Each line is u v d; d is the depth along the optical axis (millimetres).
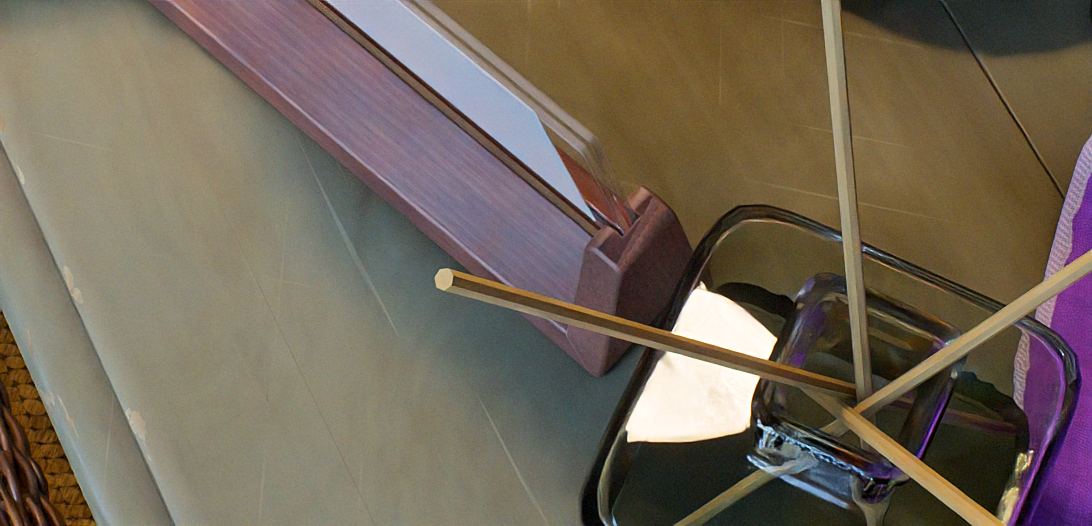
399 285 578
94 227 582
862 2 608
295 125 593
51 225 582
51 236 581
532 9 606
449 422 566
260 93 594
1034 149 594
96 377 571
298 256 580
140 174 588
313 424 565
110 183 587
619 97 598
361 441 563
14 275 582
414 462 562
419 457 562
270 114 594
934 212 587
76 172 588
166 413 565
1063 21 607
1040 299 439
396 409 567
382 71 588
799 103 598
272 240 582
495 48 602
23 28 602
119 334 572
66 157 589
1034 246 584
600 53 602
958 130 596
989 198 589
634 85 599
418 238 583
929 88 600
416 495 559
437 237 578
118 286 577
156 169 588
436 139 582
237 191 587
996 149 594
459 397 568
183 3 594
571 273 569
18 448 1154
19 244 584
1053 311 576
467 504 558
